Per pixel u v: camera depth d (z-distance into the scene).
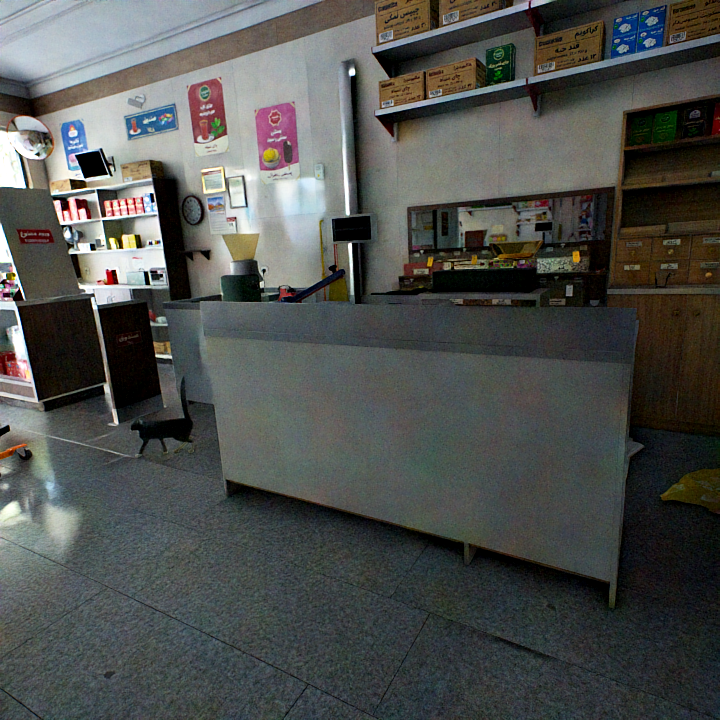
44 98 5.957
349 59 3.966
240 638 1.618
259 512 2.366
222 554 2.060
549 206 3.458
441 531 1.932
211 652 1.571
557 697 1.362
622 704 1.337
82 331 4.332
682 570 1.831
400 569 1.903
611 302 3.015
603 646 1.517
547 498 1.685
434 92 3.363
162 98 5.040
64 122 5.881
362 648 1.550
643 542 1.998
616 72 2.960
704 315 2.802
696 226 2.914
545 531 1.716
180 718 1.363
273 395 2.216
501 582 1.806
